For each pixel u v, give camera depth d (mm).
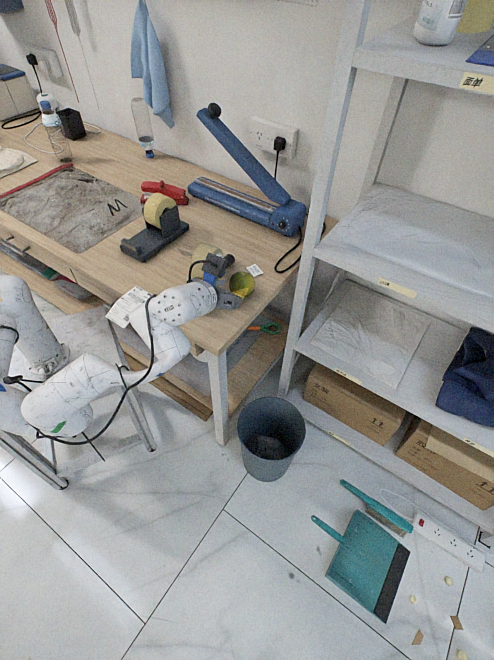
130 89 1493
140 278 1086
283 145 1207
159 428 1586
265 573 1266
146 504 1395
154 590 1232
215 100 1298
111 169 1479
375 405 1319
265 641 1157
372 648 1154
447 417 1075
